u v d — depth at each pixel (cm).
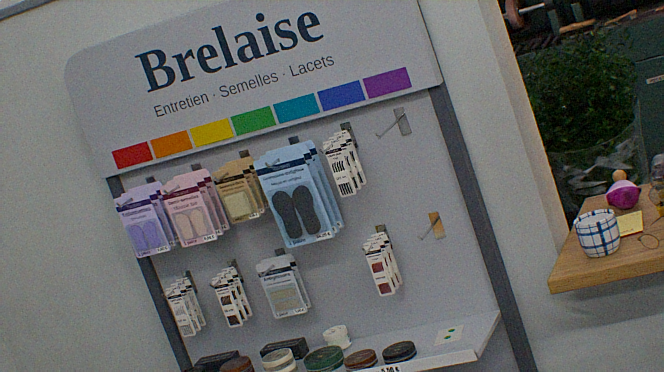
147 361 324.3
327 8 271.4
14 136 316.5
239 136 288.0
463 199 277.9
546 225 276.7
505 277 280.6
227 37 281.4
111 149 300.6
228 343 310.2
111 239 316.2
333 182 287.1
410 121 276.3
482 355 288.1
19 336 336.2
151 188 294.9
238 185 283.1
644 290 273.6
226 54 282.7
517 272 282.4
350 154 278.6
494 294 282.4
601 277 260.1
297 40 275.9
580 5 596.1
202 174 293.1
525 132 276.1
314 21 273.2
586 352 282.8
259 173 280.2
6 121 315.9
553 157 503.8
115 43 291.3
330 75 276.0
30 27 305.0
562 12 613.0
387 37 268.9
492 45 268.4
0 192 323.4
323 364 281.4
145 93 292.8
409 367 269.0
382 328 294.6
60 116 310.0
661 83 574.4
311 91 278.7
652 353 277.5
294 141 286.7
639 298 274.6
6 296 333.4
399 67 270.1
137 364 325.7
